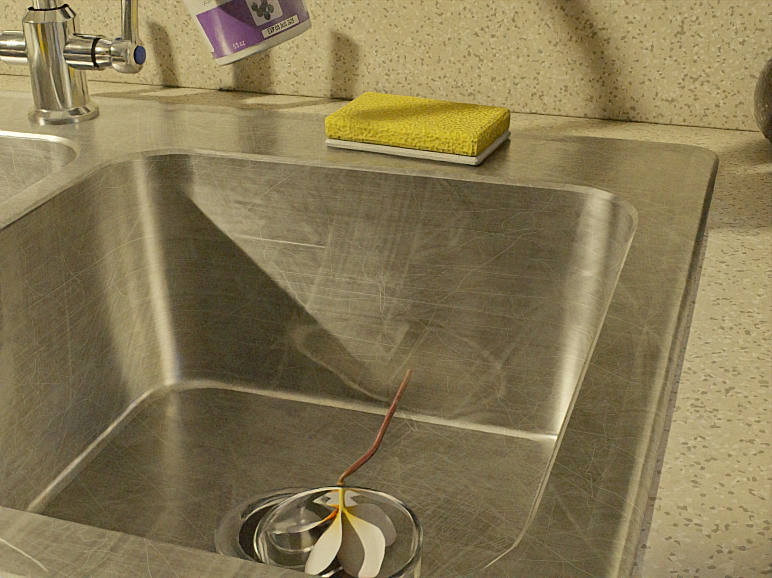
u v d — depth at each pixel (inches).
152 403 31.88
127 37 31.49
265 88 35.33
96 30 36.43
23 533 15.48
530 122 32.17
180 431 30.54
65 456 28.66
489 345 29.53
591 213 27.20
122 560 14.93
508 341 29.31
